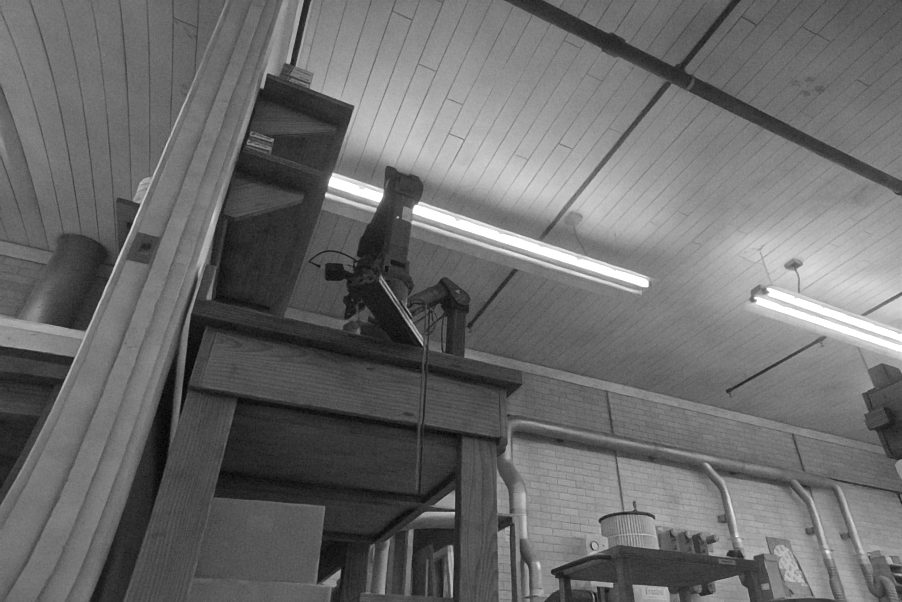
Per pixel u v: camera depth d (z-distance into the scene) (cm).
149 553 97.7
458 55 324.4
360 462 150.4
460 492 128.1
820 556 670.4
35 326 351.6
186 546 100.4
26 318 399.4
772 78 339.6
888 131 372.9
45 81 337.2
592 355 601.9
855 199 421.9
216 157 134.7
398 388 131.2
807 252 470.4
